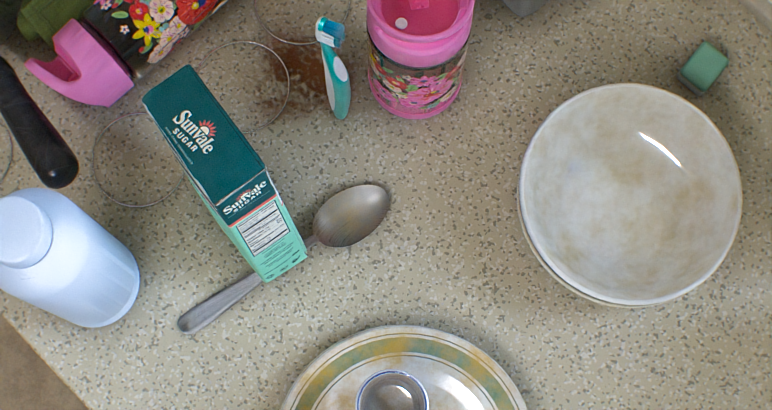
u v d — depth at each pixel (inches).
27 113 32.25
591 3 36.22
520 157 35.23
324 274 34.55
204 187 27.69
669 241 33.51
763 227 34.75
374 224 34.57
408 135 35.38
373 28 29.81
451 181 35.09
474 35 36.02
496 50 35.92
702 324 34.17
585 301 34.34
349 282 34.50
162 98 28.51
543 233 32.74
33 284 27.33
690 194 33.63
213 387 33.89
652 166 34.04
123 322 34.29
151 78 35.80
